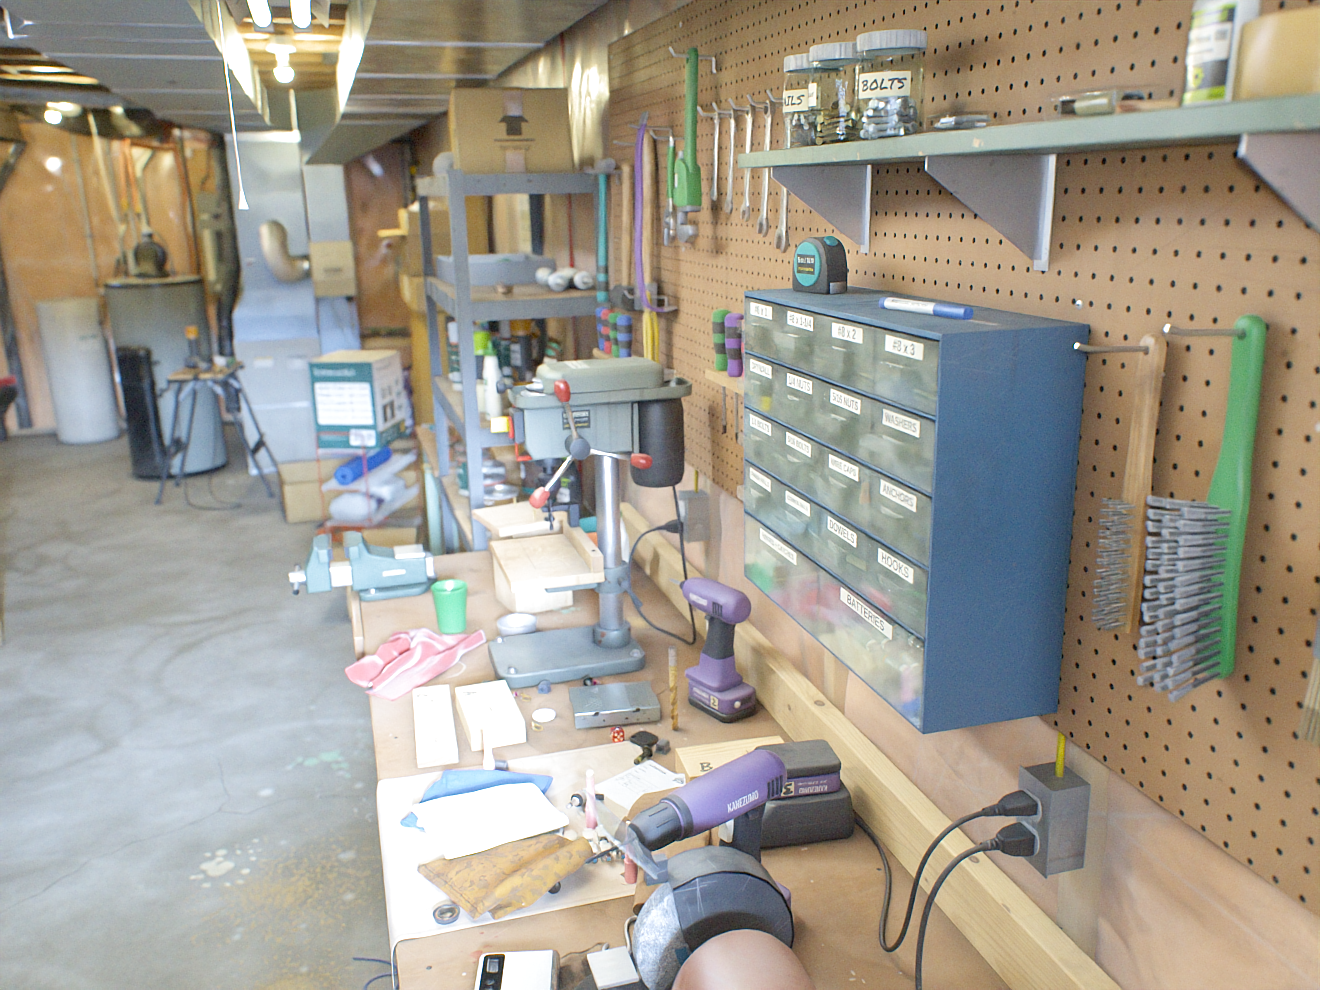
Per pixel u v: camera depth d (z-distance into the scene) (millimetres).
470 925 1377
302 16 1810
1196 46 783
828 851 1514
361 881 2983
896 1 1323
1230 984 1008
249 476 7319
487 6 2577
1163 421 963
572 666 2049
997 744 1353
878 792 1532
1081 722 1113
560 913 1398
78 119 8039
